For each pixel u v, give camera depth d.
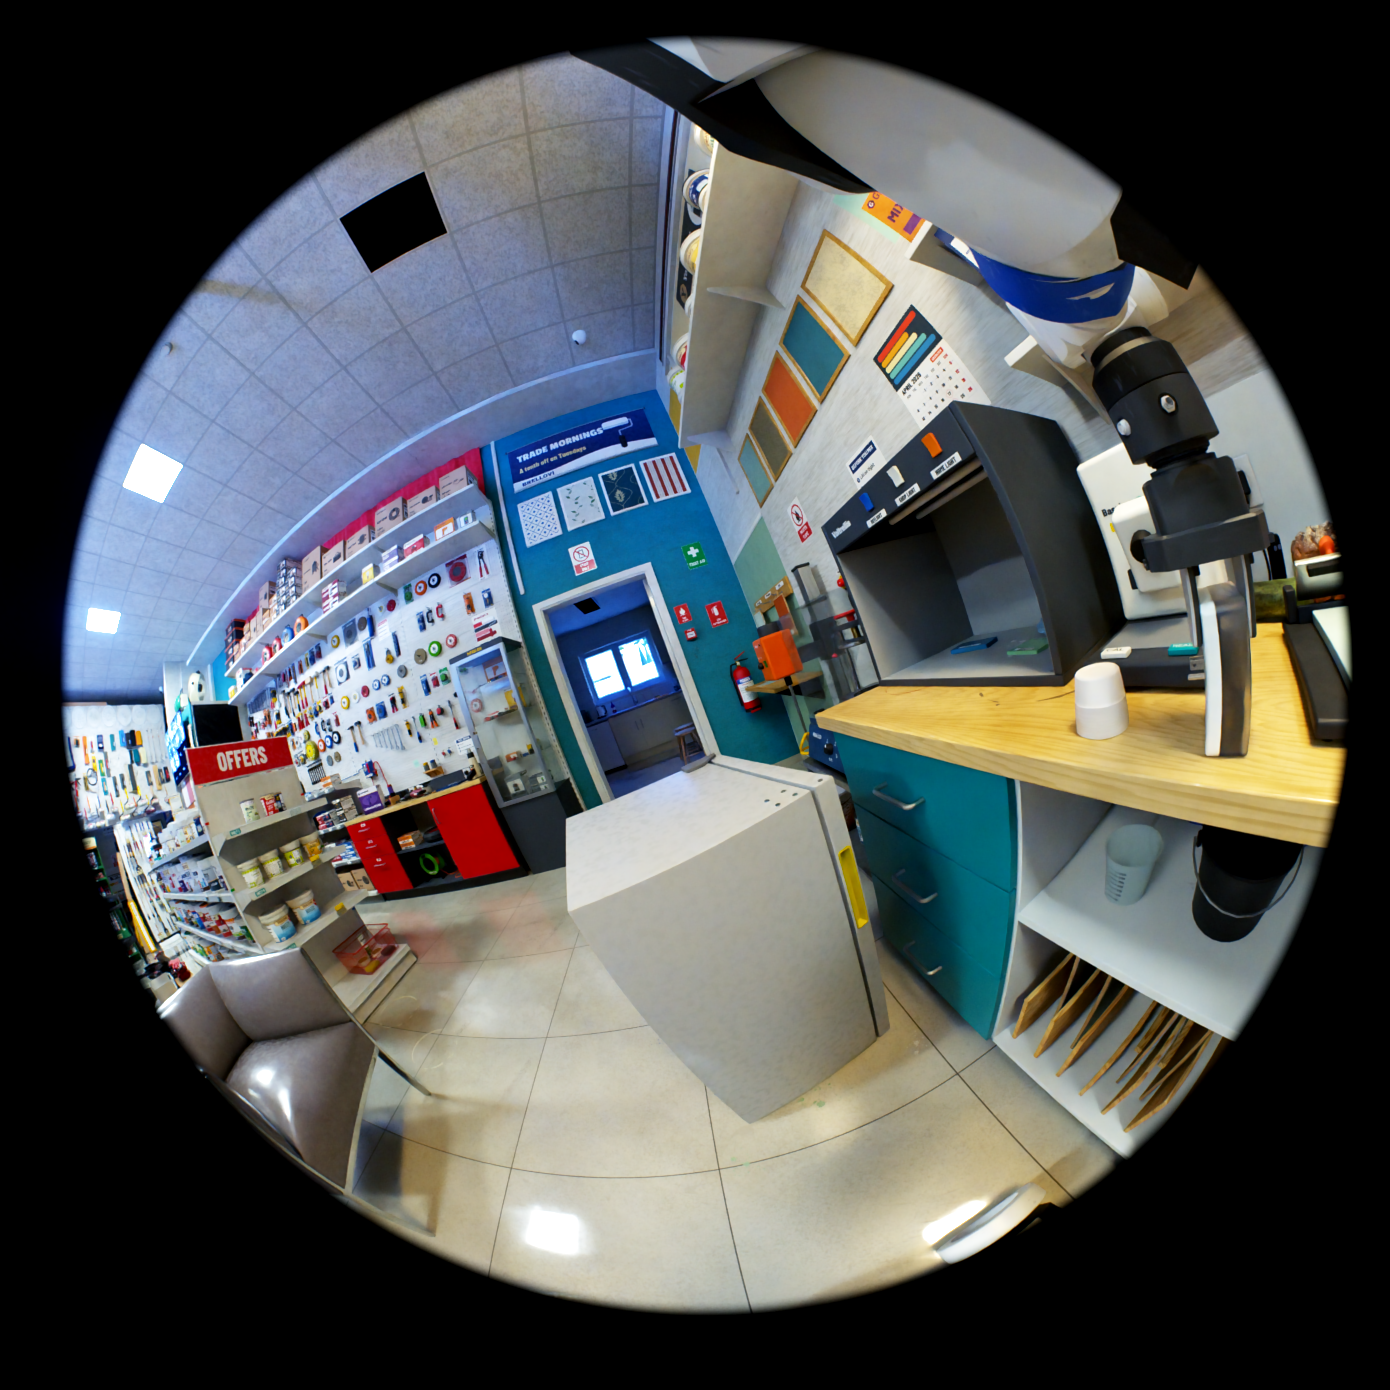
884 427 0.905
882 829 0.716
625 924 0.408
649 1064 0.665
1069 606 0.347
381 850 2.182
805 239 0.593
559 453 2.991
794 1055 0.465
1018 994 0.340
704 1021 0.419
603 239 1.196
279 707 2.387
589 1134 0.384
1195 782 0.081
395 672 2.681
